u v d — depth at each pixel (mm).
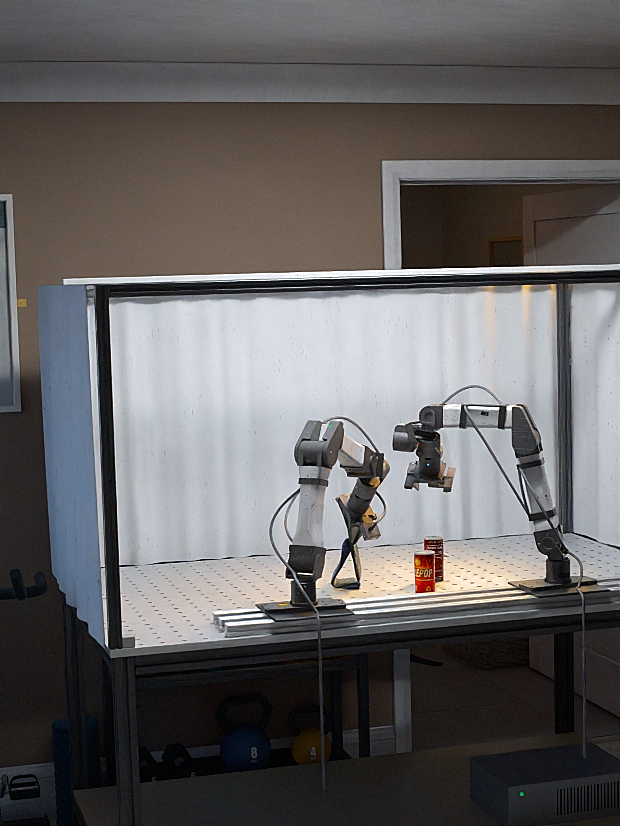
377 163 5154
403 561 4539
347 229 5143
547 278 3783
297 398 4708
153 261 4970
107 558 3527
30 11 3846
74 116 4864
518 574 4296
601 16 4159
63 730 4826
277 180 5063
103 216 4914
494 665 6696
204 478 4640
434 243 7773
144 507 4585
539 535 3922
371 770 4638
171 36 4319
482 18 4151
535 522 3926
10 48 4445
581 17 4169
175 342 4574
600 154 5377
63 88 4834
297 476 4728
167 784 4557
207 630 3717
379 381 4776
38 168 4846
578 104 5339
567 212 6093
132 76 4870
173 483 4615
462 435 4855
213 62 4861
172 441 4602
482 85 5213
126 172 4924
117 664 3563
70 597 4038
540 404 4933
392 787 4478
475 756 4360
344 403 4750
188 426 4605
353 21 4149
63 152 4863
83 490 3784
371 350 4758
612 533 4706
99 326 3480
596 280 3813
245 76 4969
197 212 4998
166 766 5064
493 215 7139
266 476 4684
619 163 5379
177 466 4610
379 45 4602
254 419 4671
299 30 4278
